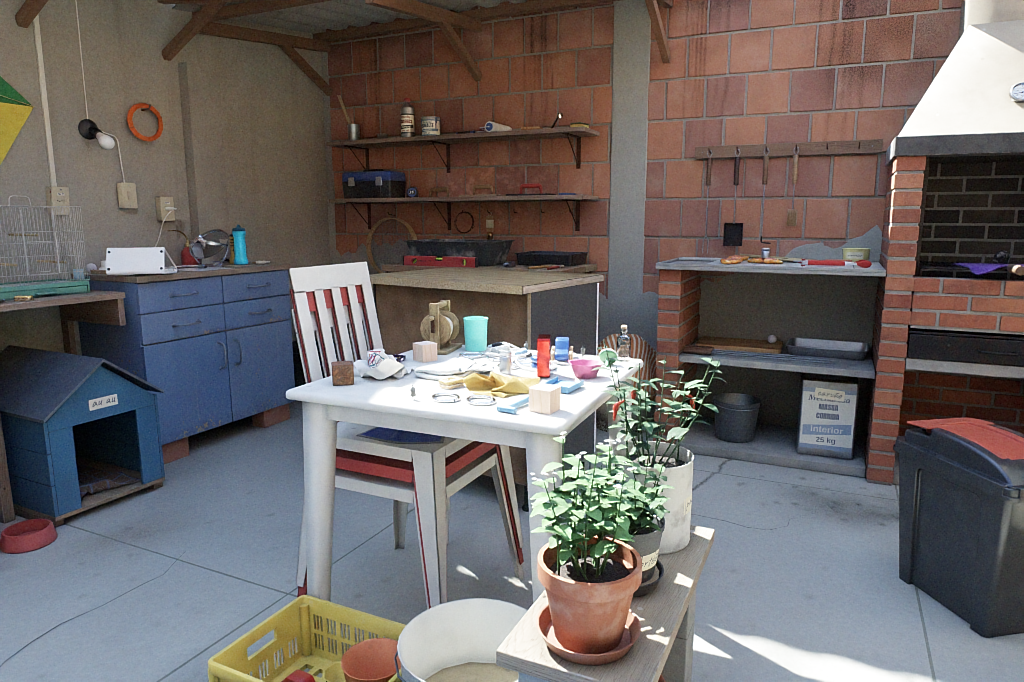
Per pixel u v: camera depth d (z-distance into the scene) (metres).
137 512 2.570
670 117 3.500
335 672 1.618
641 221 3.645
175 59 3.419
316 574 1.687
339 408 1.604
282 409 3.720
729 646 1.766
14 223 2.801
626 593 1.042
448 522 2.302
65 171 2.971
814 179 3.260
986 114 2.514
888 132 3.098
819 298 3.329
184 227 3.544
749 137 3.355
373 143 4.018
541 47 3.729
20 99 2.766
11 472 2.501
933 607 1.939
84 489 2.573
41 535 2.288
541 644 1.113
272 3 3.250
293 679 1.527
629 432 1.473
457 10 3.800
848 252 3.094
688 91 3.441
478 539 2.363
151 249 2.865
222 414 3.309
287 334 3.667
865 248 3.141
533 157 3.857
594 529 1.113
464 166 4.057
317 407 1.609
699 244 3.541
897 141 2.606
